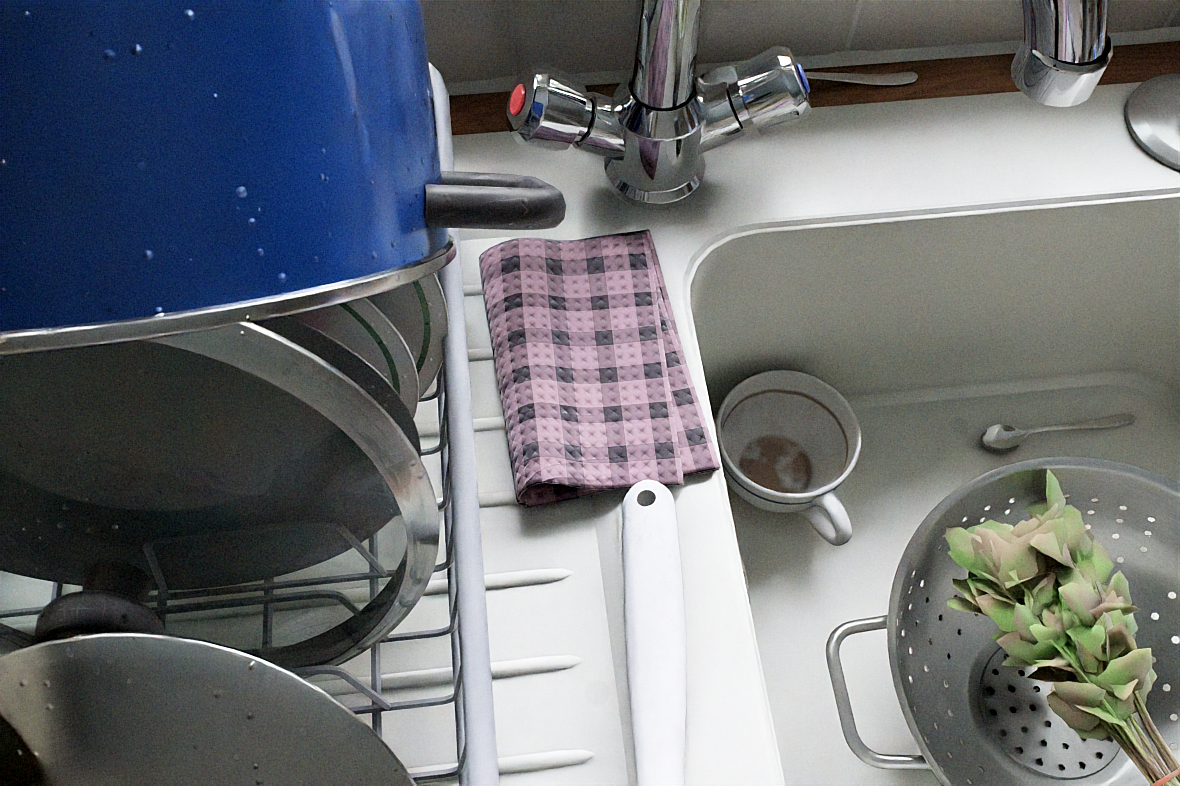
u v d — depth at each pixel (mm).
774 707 643
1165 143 611
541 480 489
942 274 640
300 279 325
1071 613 571
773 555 691
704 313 627
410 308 418
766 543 695
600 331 544
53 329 294
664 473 506
